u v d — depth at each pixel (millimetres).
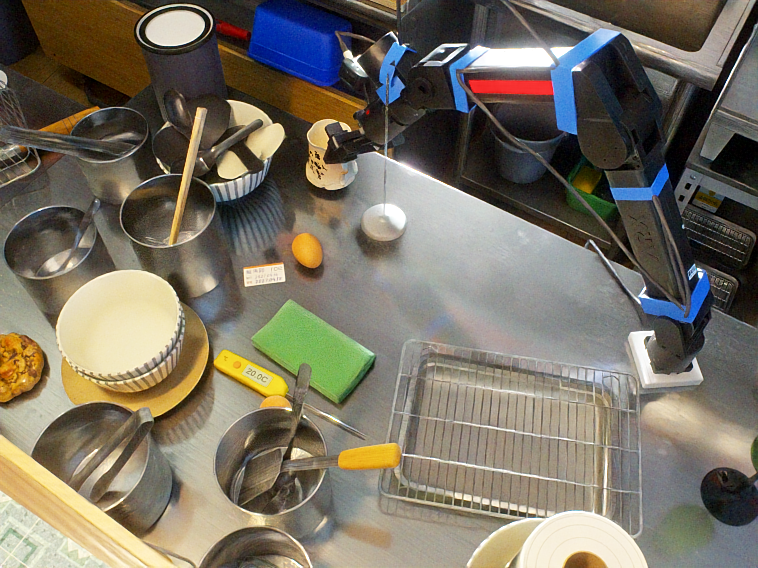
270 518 745
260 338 969
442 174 2257
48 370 961
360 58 937
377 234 1088
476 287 1045
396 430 916
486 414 929
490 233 1103
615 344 991
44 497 542
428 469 886
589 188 1964
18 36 2503
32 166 1191
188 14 1133
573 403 938
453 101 873
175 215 991
